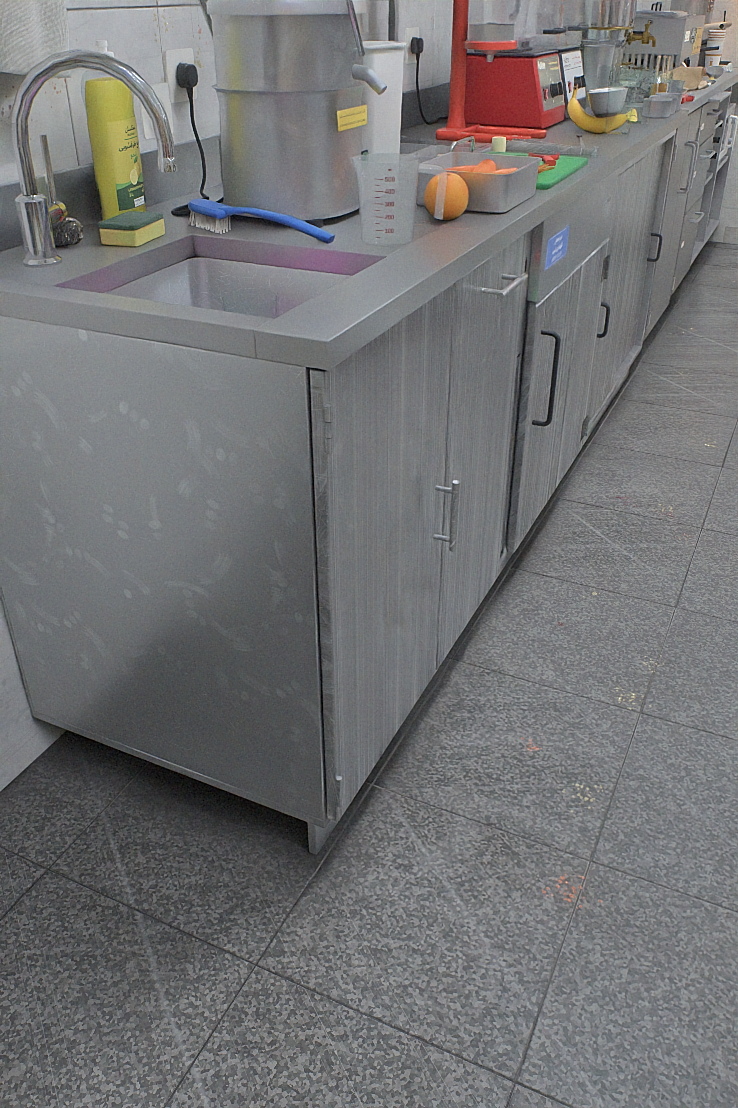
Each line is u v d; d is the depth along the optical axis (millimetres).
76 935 1394
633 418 3042
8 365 1242
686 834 1555
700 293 4270
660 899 1444
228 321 1063
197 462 1176
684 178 3356
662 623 2068
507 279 1537
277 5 1301
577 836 1554
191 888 1467
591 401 2675
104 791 1645
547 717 1806
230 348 1065
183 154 1679
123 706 1521
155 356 1121
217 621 1311
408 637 1531
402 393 1256
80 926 1408
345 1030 1265
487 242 1409
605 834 1557
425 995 1309
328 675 1269
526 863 1506
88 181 1480
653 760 1704
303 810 1442
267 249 1395
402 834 1559
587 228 2025
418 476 1393
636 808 1605
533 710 1824
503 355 1656
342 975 1336
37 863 1512
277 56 1341
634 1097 1184
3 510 1404
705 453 2814
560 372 2098
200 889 1465
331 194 1463
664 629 2049
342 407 1093
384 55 1554
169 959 1359
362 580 1282
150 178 1613
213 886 1470
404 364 1239
